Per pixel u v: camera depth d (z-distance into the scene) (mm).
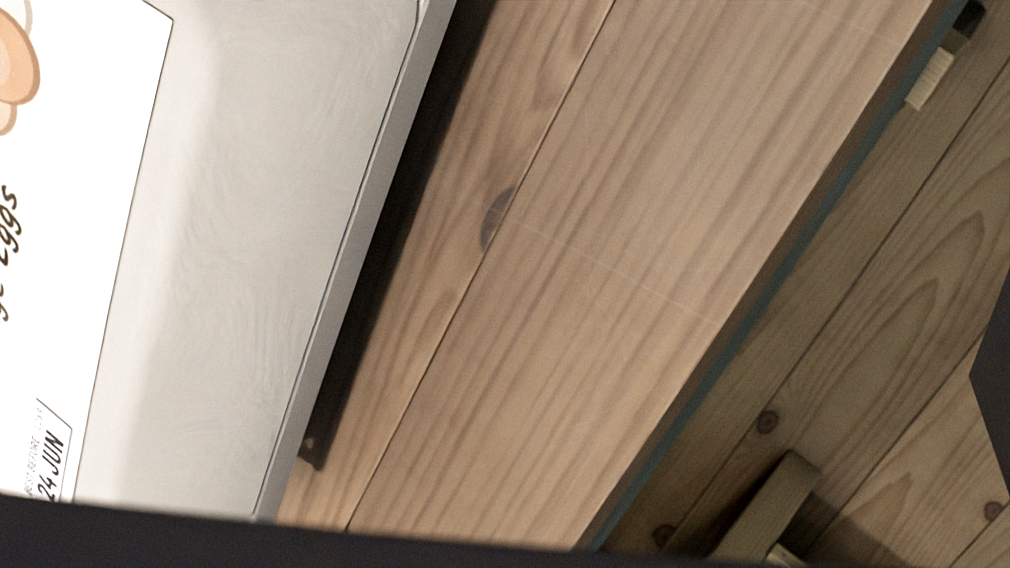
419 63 236
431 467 309
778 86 235
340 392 316
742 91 238
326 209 242
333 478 327
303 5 209
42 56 216
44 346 243
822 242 1219
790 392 1291
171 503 267
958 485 1234
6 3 216
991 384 100
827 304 1239
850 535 1313
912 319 1200
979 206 1131
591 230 265
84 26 208
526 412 289
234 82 204
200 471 267
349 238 254
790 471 1285
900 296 1199
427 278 290
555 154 263
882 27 221
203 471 268
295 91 215
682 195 252
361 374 310
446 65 268
